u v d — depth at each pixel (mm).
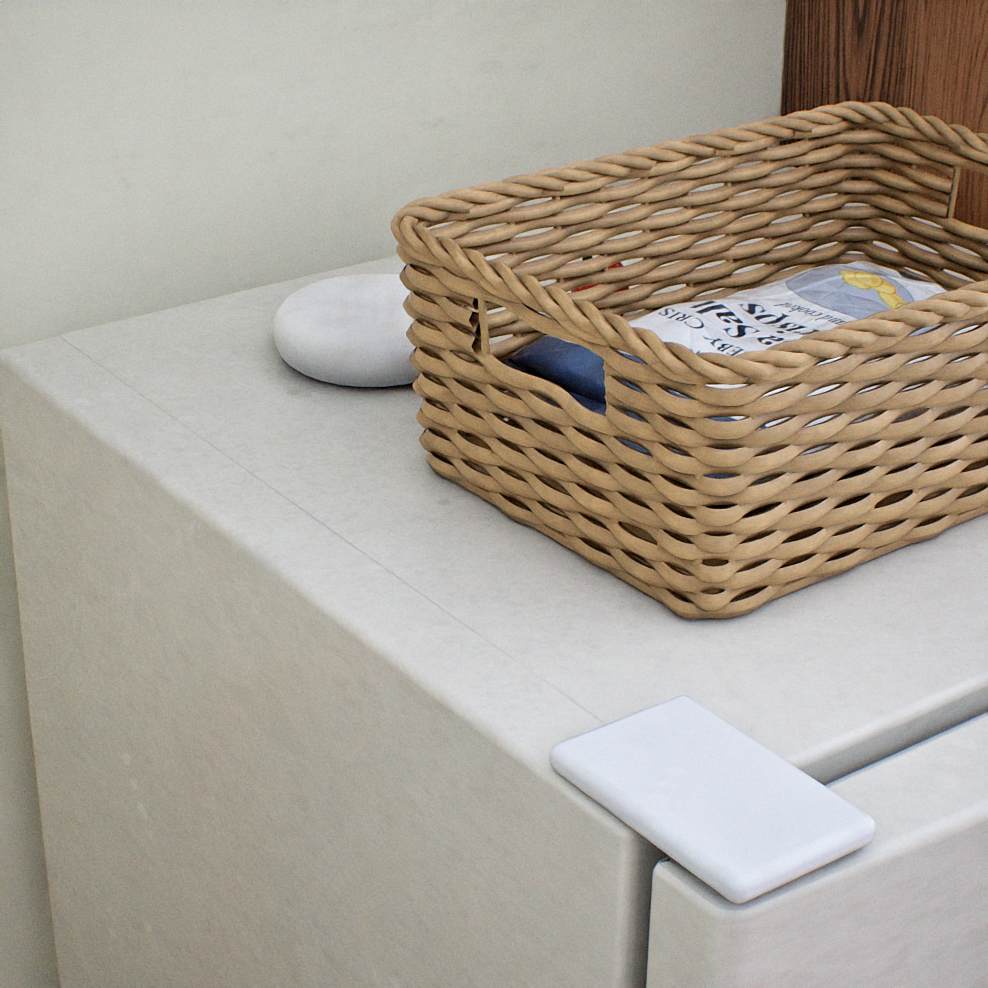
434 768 917
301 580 981
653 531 946
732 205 1168
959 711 906
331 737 989
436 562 996
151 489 1083
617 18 1469
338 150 1377
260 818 1076
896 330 922
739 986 789
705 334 1047
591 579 983
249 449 1101
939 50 1443
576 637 936
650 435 919
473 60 1412
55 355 1209
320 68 1346
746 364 877
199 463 1086
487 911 911
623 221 1121
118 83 1268
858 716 881
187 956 1206
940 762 858
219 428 1124
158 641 1124
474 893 916
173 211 1323
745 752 835
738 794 809
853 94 1521
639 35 1486
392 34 1368
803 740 865
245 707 1057
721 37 1530
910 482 991
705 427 894
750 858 773
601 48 1471
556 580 982
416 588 975
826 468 946
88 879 1307
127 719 1188
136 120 1285
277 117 1341
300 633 988
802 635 939
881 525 994
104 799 1249
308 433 1119
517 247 1086
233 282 1367
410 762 933
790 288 1110
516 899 889
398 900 976
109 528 1140
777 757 832
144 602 1126
